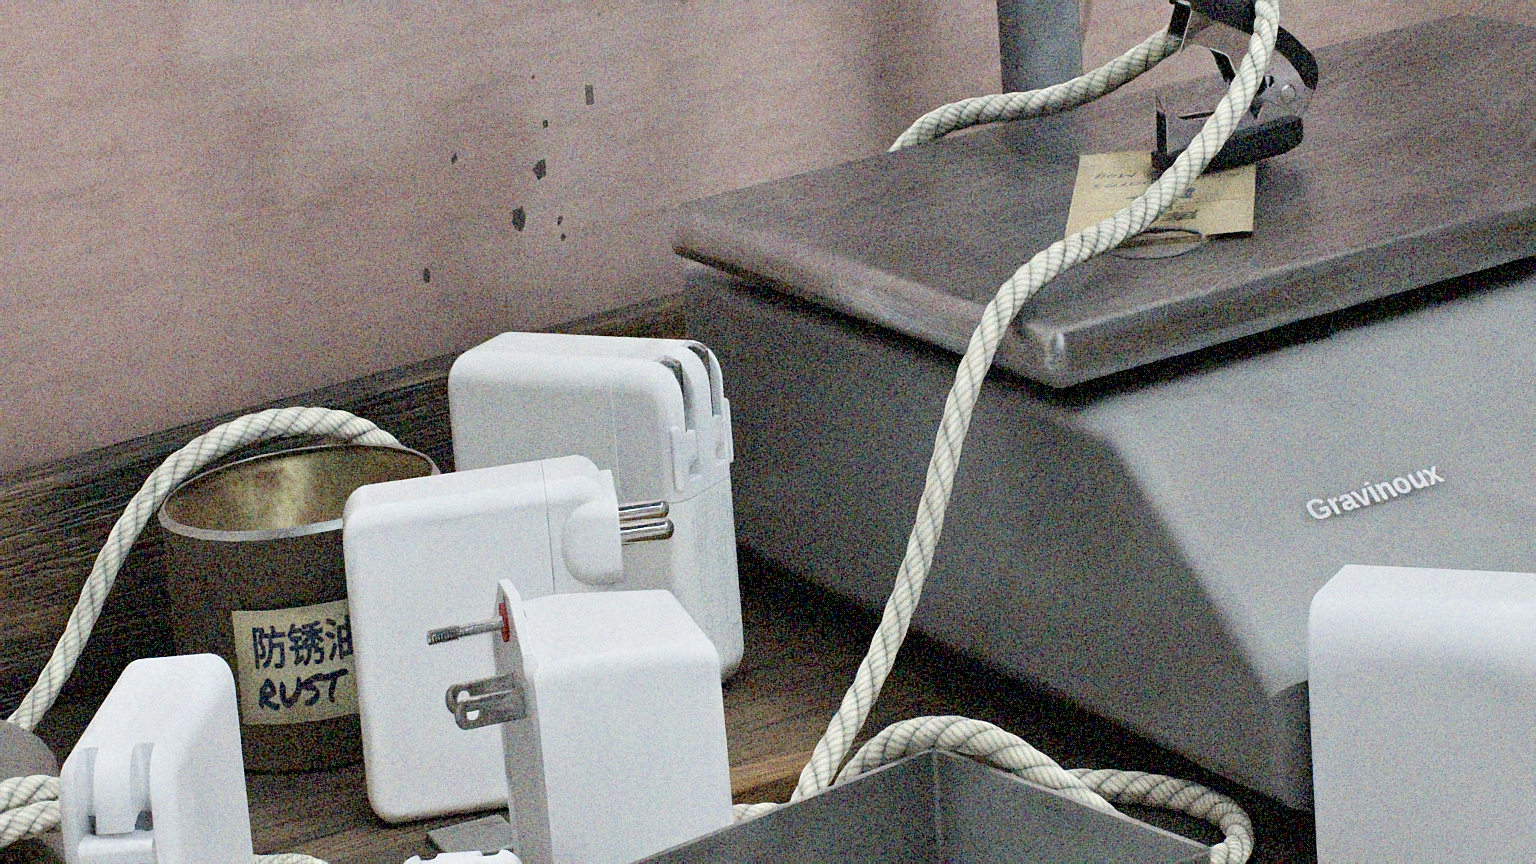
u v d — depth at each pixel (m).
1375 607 1.070
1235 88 1.260
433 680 1.212
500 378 1.295
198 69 1.374
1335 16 1.607
